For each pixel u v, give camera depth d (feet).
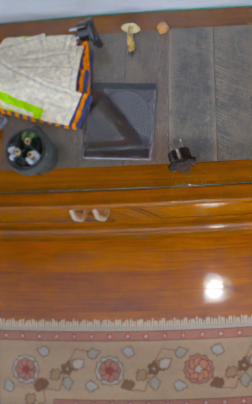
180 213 3.759
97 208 2.502
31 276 4.639
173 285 4.655
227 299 4.619
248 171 2.573
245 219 4.338
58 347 4.391
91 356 4.375
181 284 4.660
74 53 2.652
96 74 2.725
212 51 2.784
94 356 4.376
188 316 4.555
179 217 4.068
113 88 2.665
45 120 2.541
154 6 2.850
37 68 2.514
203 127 2.628
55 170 2.554
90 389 4.264
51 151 2.372
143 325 4.513
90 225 4.290
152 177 2.553
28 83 2.455
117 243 4.783
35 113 2.509
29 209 2.471
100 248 4.761
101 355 4.382
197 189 2.519
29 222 4.026
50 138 2.591
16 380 4.258
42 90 2.472
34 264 4.682
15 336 4.408
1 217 3.607
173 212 3.652
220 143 2.599
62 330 4.450
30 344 4.388
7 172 2.543
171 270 4.705
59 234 4.305
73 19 2.873
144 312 4.557
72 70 2.562
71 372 4.313
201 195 2.508
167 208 3.348
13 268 4.660
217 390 4.298
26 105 2.484
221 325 4.513
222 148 2.590
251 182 2.553
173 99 2.680
